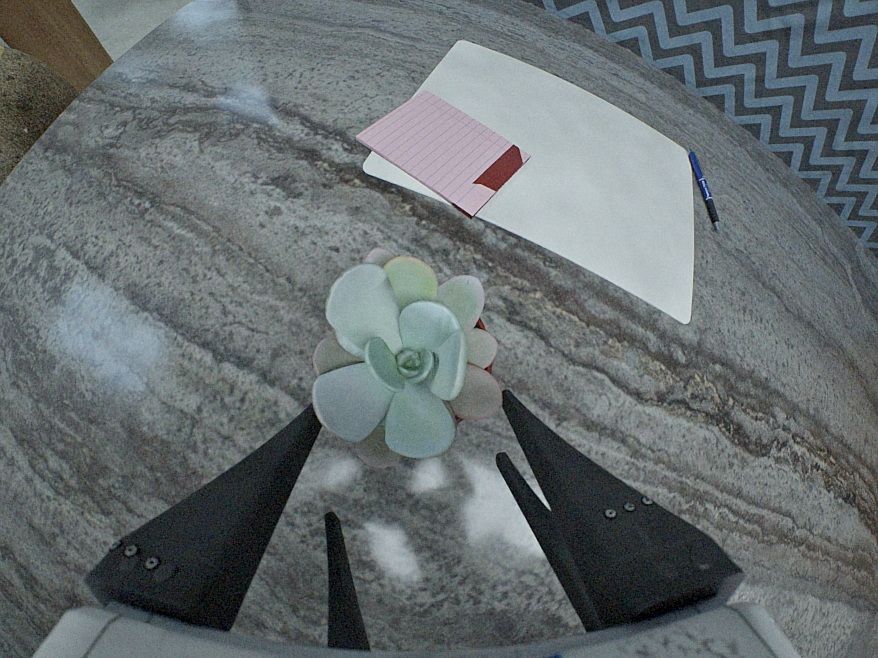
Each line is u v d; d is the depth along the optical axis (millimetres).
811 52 249
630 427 248
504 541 217
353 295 143
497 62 344
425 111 300
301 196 268
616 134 334
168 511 64
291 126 287
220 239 251
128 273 234
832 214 402
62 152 257
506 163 292
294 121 289
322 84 307
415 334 157
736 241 323
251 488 78
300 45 324
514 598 205
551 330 261
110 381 211
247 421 219
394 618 194
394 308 159
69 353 210
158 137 272
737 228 330
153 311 229
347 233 263
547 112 327
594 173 310
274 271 249
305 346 237
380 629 191
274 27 333
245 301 240
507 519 221
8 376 194
